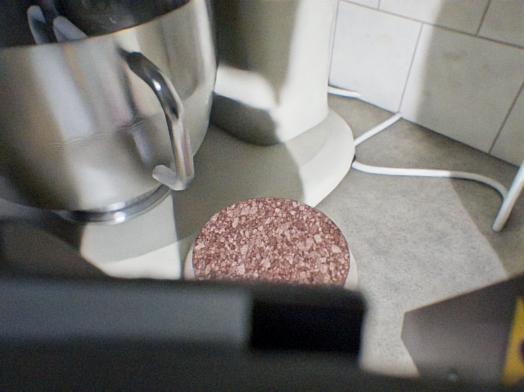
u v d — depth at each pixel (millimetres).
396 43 441
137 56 192
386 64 462
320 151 372
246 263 193
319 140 385
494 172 402
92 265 98
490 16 364
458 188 386
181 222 309
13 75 179
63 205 250
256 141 381
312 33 341
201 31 229
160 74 186
